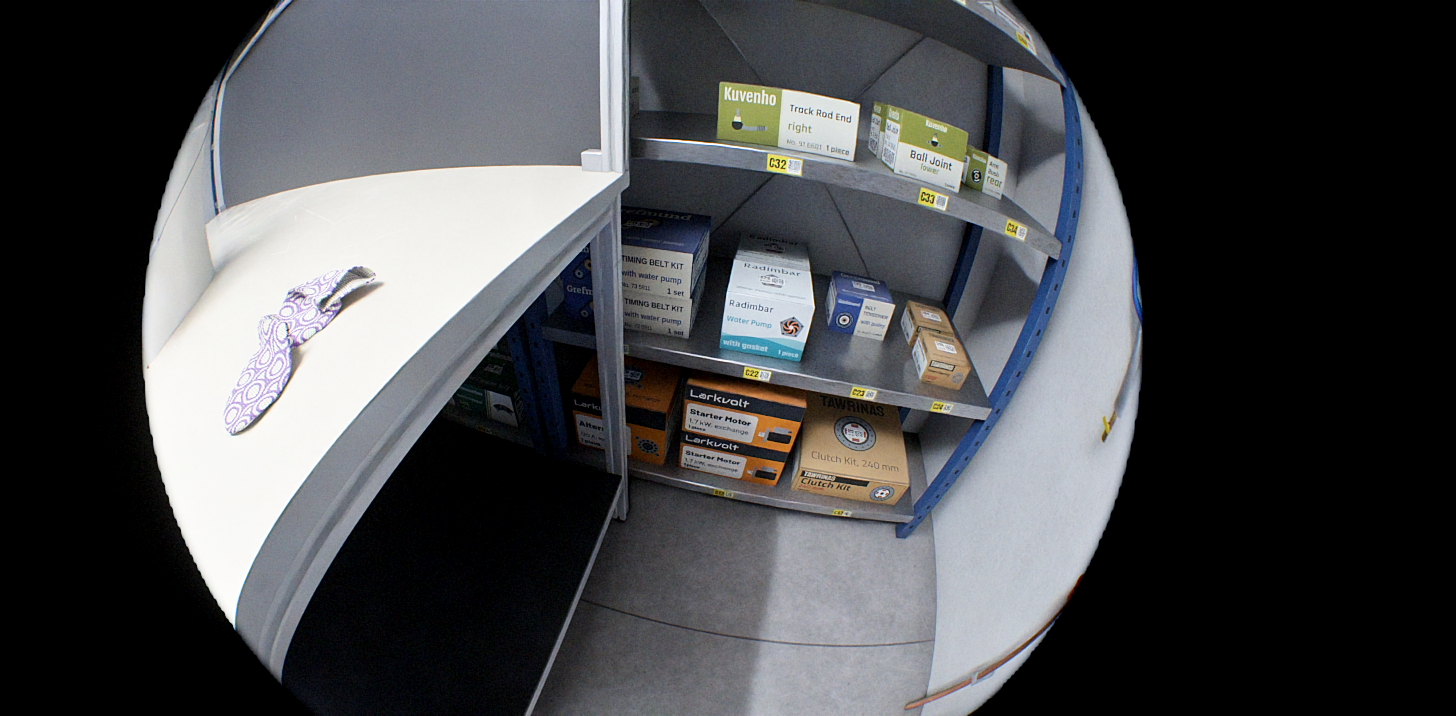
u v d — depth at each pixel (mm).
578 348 1437
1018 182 684
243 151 721
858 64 718
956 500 854
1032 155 582
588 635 775
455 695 458
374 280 296
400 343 228
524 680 511
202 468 121
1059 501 400
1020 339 555
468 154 598
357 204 500
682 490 1118
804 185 939
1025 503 529
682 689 664
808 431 1013
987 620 466
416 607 594
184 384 172
